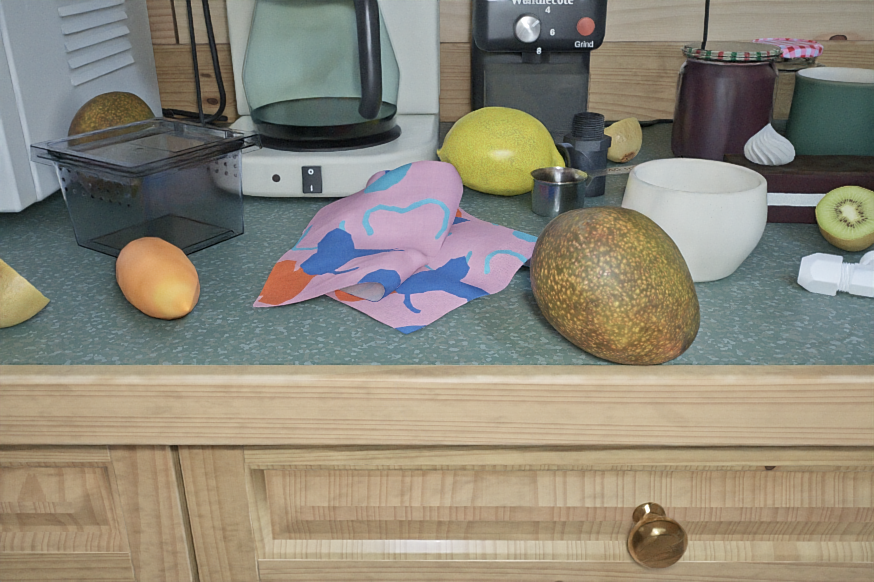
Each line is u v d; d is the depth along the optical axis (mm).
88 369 419
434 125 766
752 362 422
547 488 491
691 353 432
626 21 929
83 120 658
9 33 594
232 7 765
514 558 508
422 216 559
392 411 418
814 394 410
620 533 507
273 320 472
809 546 507
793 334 451
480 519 496
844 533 504
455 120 957
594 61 928
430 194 566
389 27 770
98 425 423
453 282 511
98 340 450
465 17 929
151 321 472
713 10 923
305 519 498
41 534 512
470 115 668
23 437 427
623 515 494
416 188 569
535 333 454
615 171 653
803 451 472
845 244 549
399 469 484
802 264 501
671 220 492
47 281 527
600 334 387
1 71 585
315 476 493
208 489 488
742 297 497
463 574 513
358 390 413
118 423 423
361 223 560
